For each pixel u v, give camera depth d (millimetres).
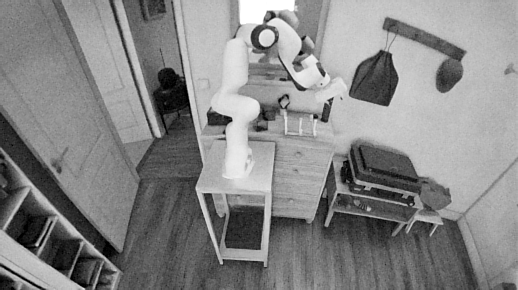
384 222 2182
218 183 1067
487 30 592
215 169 1107
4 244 650
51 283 1140
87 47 1140
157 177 2189
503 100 946
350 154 1574
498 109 1026
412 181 1443
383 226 2158
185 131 2569
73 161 1040
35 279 1078
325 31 872
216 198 1777
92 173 1274
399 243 2097
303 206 1848
